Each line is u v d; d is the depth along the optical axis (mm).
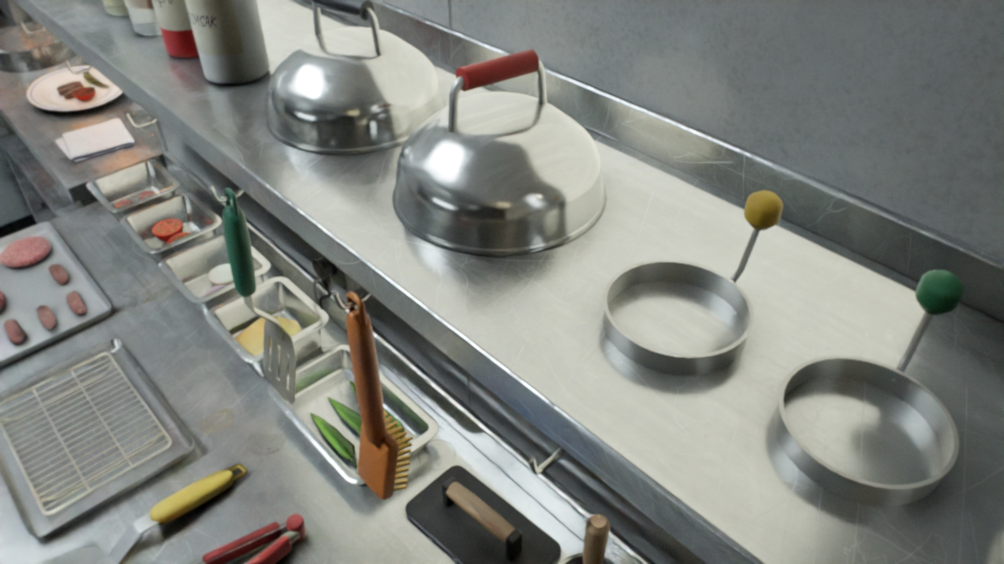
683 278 501
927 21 432
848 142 504
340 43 659
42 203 2880
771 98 534
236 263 868
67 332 1320
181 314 1374
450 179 519
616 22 608
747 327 453
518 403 446
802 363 420
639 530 932
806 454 374
